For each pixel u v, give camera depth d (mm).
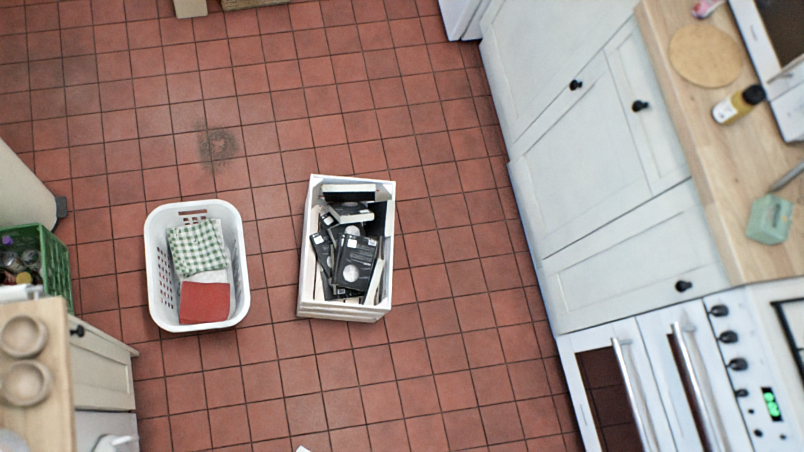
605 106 1522
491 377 2012
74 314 2029
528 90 1923
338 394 1984
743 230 1184
